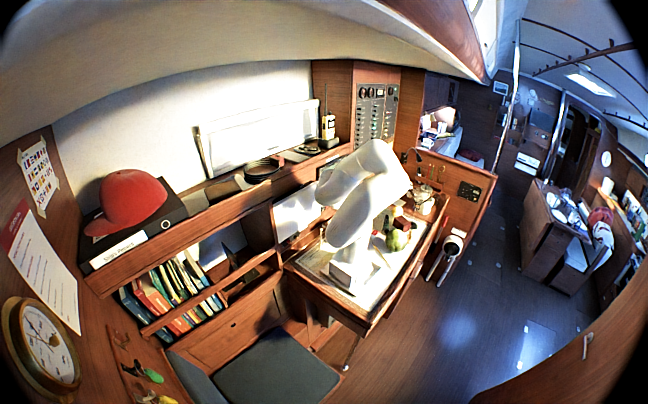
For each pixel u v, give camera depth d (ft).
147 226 1.286
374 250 3.041
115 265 1.079
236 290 2.526
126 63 0.468
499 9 1.062
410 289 5.268
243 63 2.316
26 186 0.425
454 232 4.484
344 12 0.267
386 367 3.553
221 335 2.230
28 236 0.370
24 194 0.395
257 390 2.145
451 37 0.543
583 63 1.418
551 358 1.099
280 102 2.973
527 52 3.282
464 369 3.095
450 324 4.190
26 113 0.194
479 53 1.232
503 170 9.022
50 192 0.745
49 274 0.471
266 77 2.645
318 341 4.005
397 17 0.322
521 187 8.489
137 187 1.270
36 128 0.524
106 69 0.407
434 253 5.102
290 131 3.197
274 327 3.168
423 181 4.449
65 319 0.437
